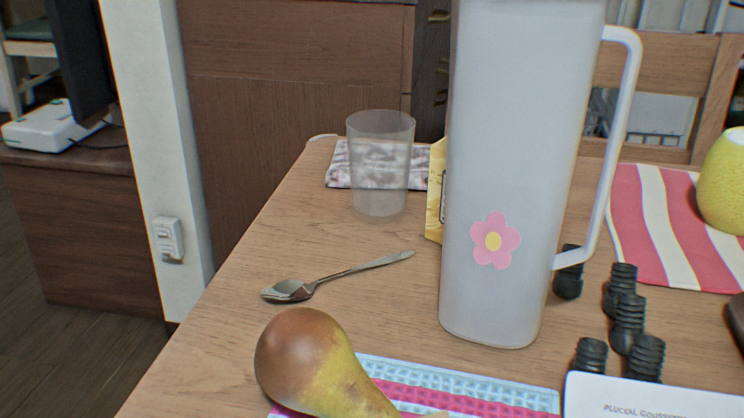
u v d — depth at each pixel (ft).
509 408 1.379
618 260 1.899
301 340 1.259
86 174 4.532
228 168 4.196
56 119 4.711
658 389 1.346
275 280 1.820
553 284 1.758
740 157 1.896
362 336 1.603
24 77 9.426
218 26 3.698
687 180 2.372
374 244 1.992
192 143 4.130
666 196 2.263
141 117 3.947
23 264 5.878
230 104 3.946
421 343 1.579
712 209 2.007
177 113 3.881
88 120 4.802
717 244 1.976
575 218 2.137
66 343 4.907
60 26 4.266
